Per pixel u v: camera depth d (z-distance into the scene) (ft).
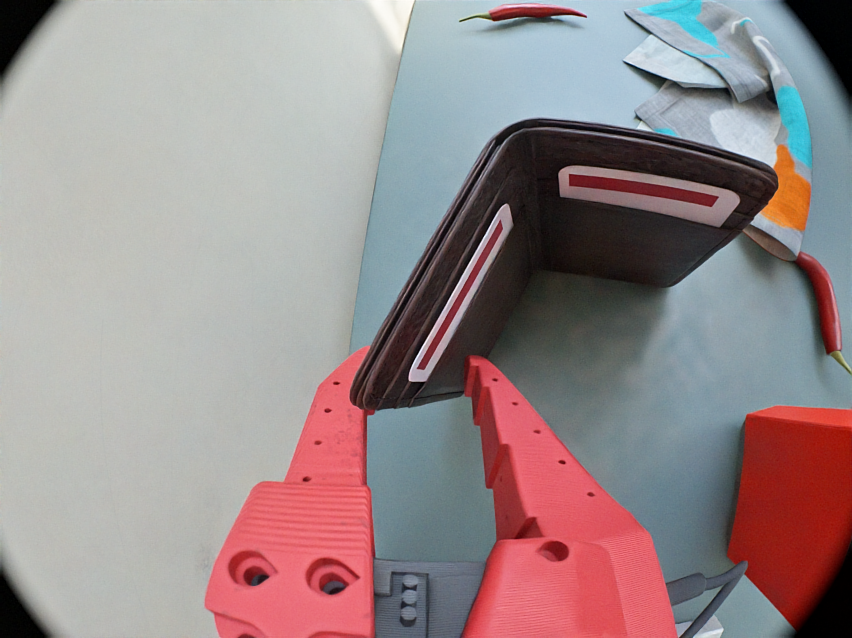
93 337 0.260
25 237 0.174
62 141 0.188
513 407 0.281
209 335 0.414
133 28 0.209
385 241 0.601
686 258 0.327
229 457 0.448
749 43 0.369
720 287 0.428
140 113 0.265
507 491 0.233
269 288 0.517
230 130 0.396
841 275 0.332
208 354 0.414
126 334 0.299
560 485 0.212
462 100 0.599
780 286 0.388
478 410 0.319
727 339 0.416
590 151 0.221
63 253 0.218
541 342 0.506
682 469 0.413
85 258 0.244
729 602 0.326
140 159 0.283
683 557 0.383
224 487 0.435
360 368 0.226
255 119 0.433
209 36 0.312
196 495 0.385
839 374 0.319
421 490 0.526
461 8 0.640
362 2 0.613
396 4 0.764
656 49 0.482
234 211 0.432
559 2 0.570
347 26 0.586
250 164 0.444
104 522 0.248
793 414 0.271
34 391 0.192
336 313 0.701
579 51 0.542
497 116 0.573
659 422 0.436
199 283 0.392
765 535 0.252
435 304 0.255
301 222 0.572
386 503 0.539
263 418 0.518
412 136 0.617
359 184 0.733
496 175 0.234
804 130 0.282
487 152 0.221
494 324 0.432
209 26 0.305
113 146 0.247
